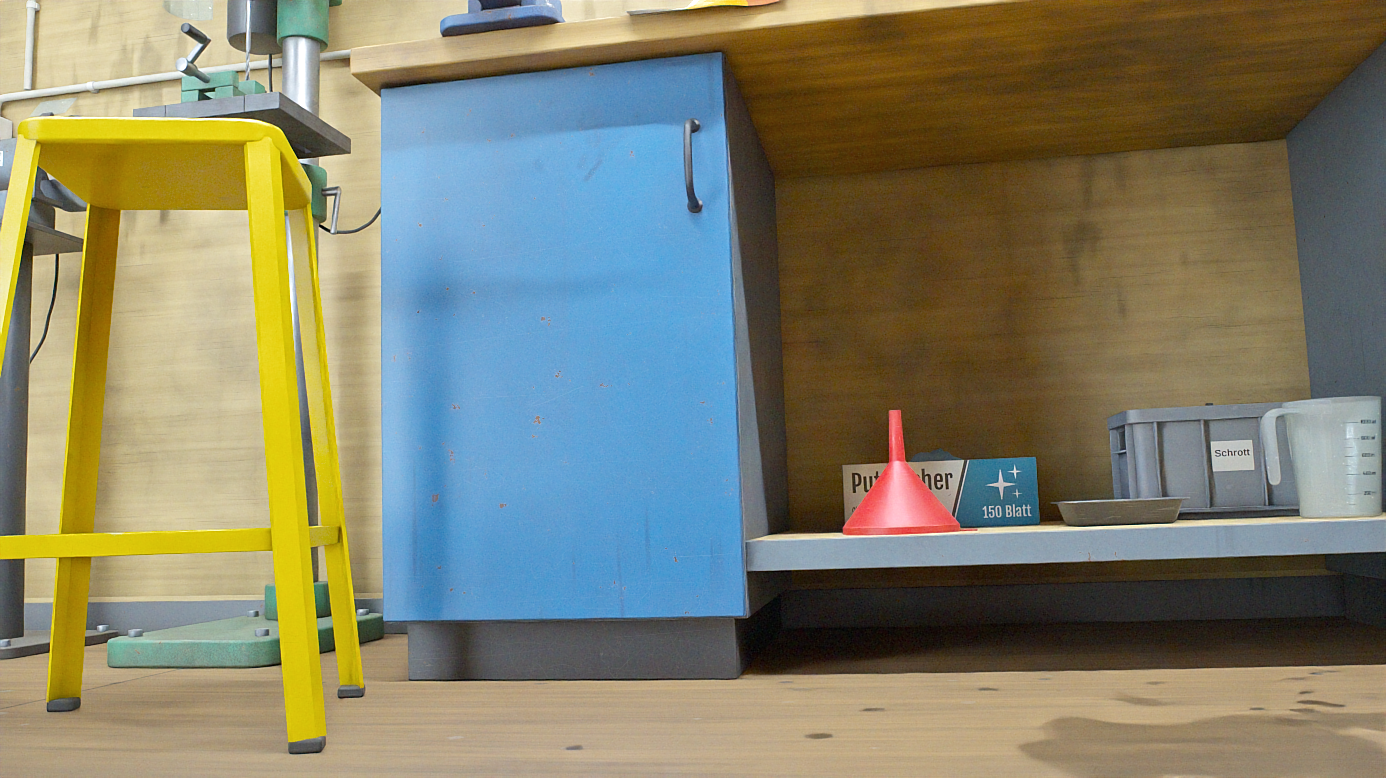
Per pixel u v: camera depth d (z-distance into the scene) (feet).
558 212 5.109
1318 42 5.156
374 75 5.211
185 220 7.915
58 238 7.210
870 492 5.160
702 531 4.848
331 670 5.587
